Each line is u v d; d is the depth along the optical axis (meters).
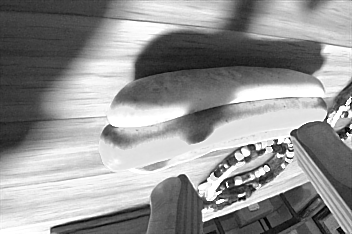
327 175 0.054
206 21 0.106
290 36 0.137
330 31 0.151
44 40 0.079
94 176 0.138
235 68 0.113
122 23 0.089
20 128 0.095
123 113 0.077
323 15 0.138
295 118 0.125
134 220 0.183
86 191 0.144
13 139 0.096
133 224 0.180
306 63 0.162
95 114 0.110
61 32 0.080
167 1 0.092
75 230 0.159
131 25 0.091
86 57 0.090
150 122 0.078
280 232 2.198
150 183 0.171
